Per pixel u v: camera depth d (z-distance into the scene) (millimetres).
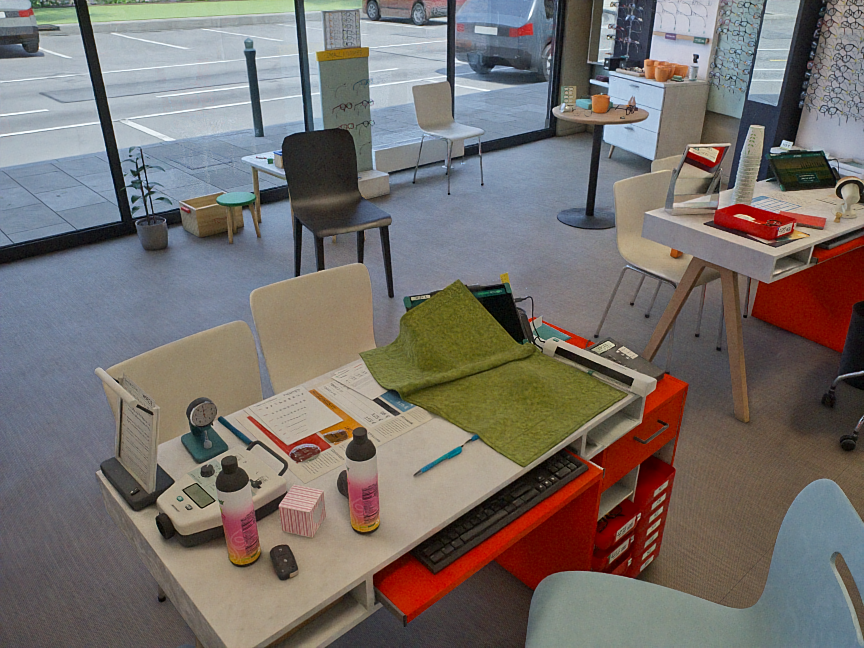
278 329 2182
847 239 2739
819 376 3158
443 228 4900
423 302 1838
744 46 5393
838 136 4699
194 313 3724
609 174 6129
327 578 1172
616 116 4571
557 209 5271
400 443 1499
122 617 2003
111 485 1379
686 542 2259
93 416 2884
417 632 1958
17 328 3573
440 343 1795
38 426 2823
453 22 6029
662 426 1886
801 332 3475
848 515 1126
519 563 2090
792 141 5077
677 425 1958
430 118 5715
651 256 3239
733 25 5461
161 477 1364
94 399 2996
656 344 3119
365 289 2319
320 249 3581
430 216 5129
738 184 2853
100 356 3321
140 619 1997
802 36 4710
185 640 1935
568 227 4917
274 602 1128
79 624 1982
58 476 2549
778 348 3386
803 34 4705
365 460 1183
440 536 1321
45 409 2929
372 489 1219
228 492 1114
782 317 3539
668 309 3011
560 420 1566
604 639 1334
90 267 4281
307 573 1181
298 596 1139
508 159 6591
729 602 2048
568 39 7006
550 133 7390
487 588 2094
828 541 1157
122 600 2056
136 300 3866
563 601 1407
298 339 2240
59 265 4310
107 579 2126
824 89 4651
